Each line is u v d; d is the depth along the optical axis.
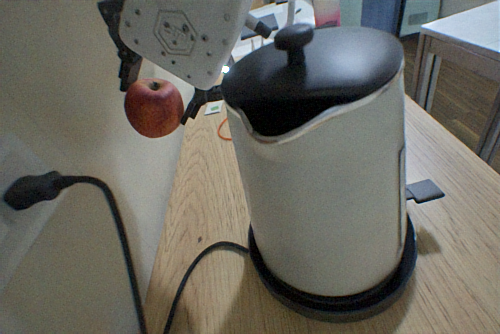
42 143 0.243
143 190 0.394
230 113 0.173
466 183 0.313
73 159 0.275
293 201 0.171
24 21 0.255
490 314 0.220
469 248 0.261
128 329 0.295
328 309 0.237
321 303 0.248
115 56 0.405
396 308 0.241
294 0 0.249
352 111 0.136
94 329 0.251
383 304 0.229
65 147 0.268
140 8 0.221
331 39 0.173
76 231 0.257
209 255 0.337
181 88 0.692
